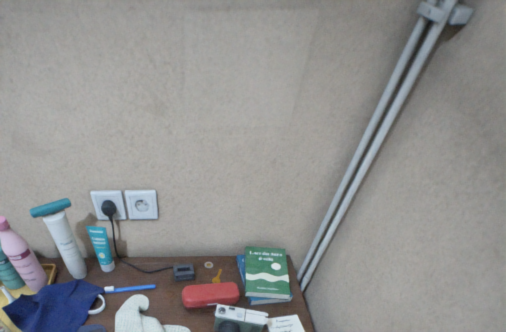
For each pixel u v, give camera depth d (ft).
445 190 1.551
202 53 1.732
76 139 2.121
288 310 2.592
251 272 2.669
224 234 2.855
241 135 2.108
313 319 3.127
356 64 1.782
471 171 1.412
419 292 1.725
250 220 2.721
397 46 1.716
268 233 2.850
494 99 1.307
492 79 1.315
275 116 2.010
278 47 1.713
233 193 2.489
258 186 2.438
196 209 2.617
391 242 1.953
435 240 1.614
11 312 2.439
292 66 1.786
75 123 2.034
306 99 1.929
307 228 2.804
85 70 1.792
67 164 2.271
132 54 1.732
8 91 1.878
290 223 2.753
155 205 2.547
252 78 1.833
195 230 2.811
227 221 2.728
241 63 1.772
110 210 2.501
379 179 2.066
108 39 1.677
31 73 1.802
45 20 1.611
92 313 2.572
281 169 2.319
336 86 1.872
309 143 2.159
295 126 2.063
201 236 2.873
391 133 1.946
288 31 1.657
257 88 1.876
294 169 2.321
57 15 1.595
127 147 2.170
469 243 1.424
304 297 3.353
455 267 1.497
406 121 1.816
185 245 2.968
